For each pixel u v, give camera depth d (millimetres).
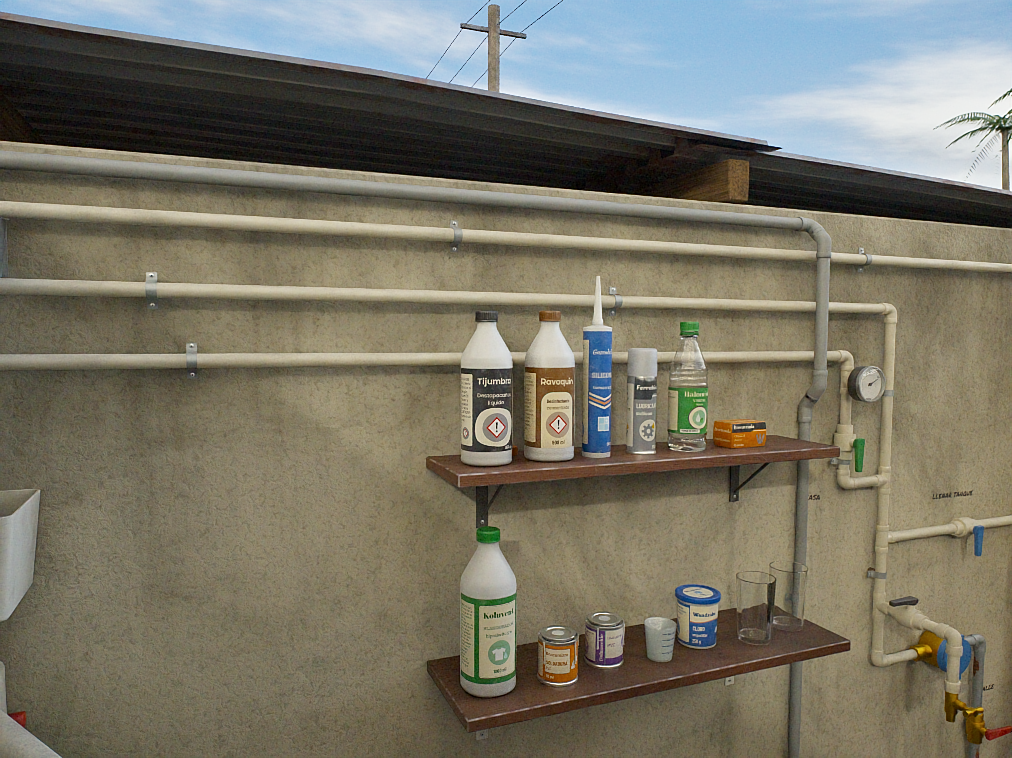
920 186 1727
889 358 1559
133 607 1066
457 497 1246
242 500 1114
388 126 1434
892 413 1622
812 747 1596
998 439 1763
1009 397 1769
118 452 1046
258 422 1115
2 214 945
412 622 1229
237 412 1103
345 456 1169
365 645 1201
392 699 1225
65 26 1027
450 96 1234
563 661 1147
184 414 1075
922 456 1667
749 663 1238
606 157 1618
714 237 1411
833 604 1592
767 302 1424
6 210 944
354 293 1120
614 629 1208
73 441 1023
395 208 1174
